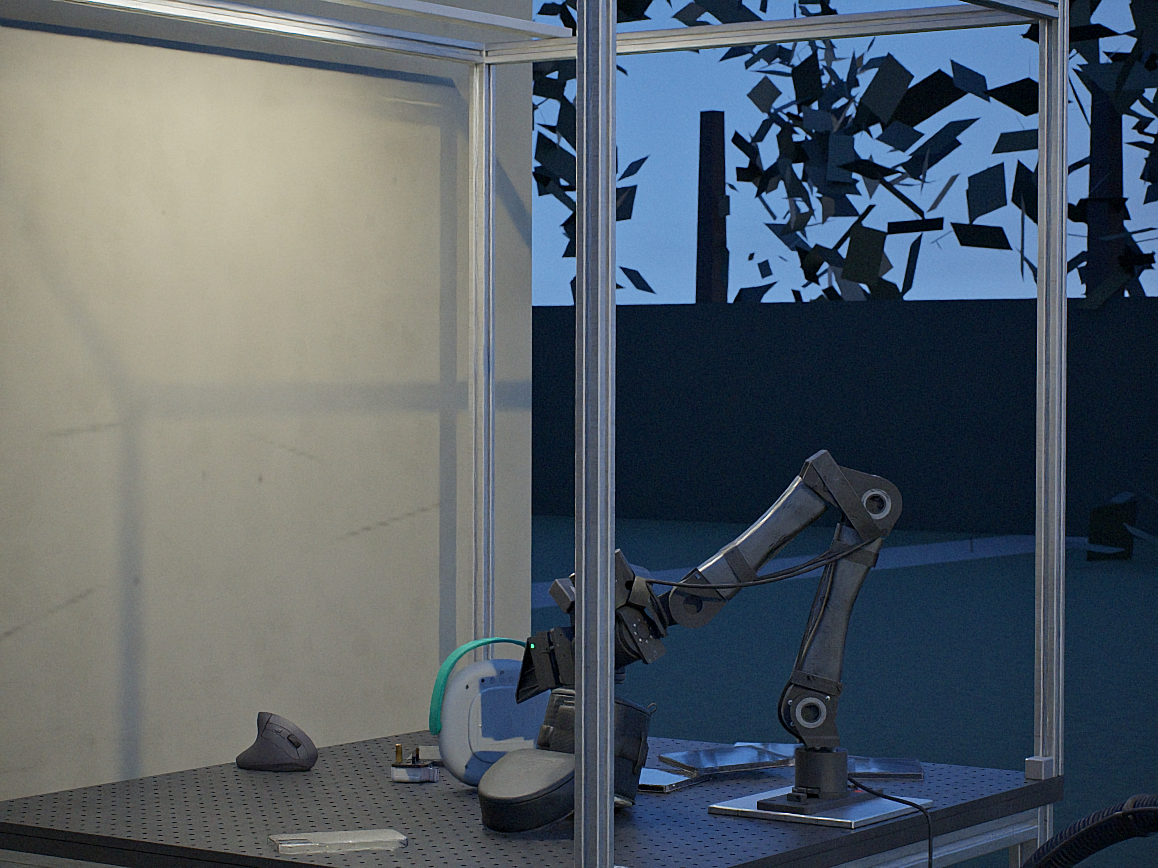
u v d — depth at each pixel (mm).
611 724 2802
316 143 4045
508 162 4423
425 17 3874
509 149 4425
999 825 3552
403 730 4231
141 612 3768
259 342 3952
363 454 4143
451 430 4315
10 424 3569
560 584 3443
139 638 3766
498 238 4405
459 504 4335
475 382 4205
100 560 3704
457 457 4328
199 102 3844
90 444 3685
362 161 4130
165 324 3796
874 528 3327
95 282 3688
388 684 4200
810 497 3341
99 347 3696
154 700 3791
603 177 2775
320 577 4068
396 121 4193
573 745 3294
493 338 4209
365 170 4136
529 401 4479
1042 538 3664
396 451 4206
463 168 4329
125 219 3731
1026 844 3670
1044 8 3598
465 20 3907
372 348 4156
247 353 3932
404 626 4229
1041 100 3653
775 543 3344
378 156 4160
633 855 3061
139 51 3747
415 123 4230
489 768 3264
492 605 4218
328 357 4075
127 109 3731
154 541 3786
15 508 3578
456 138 4313
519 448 4459
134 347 3749
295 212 4010
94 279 3686
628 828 3243
